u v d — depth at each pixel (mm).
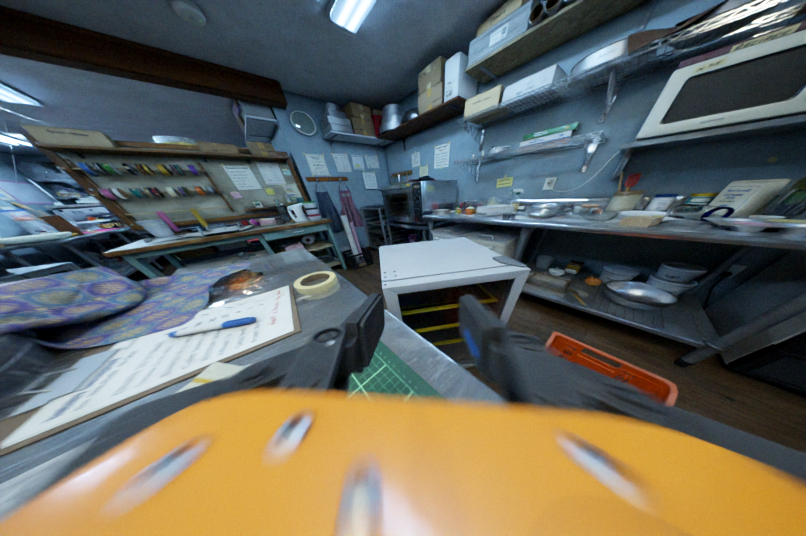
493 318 68
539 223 953
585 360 818
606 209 1120
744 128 626
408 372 216
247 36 1072
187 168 1488
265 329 307
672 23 802
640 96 941
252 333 299
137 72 1106
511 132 1399
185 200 1549
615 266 1245
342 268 2327
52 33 920
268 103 1555
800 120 564
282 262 647
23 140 2068
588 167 1195
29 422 193
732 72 608
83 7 859
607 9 839
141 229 1453
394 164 2502
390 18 1029
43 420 194
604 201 1190
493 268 551
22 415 201
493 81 1332
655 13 818
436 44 1239
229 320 314
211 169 1575
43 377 234
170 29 995
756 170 823
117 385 227
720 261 963
